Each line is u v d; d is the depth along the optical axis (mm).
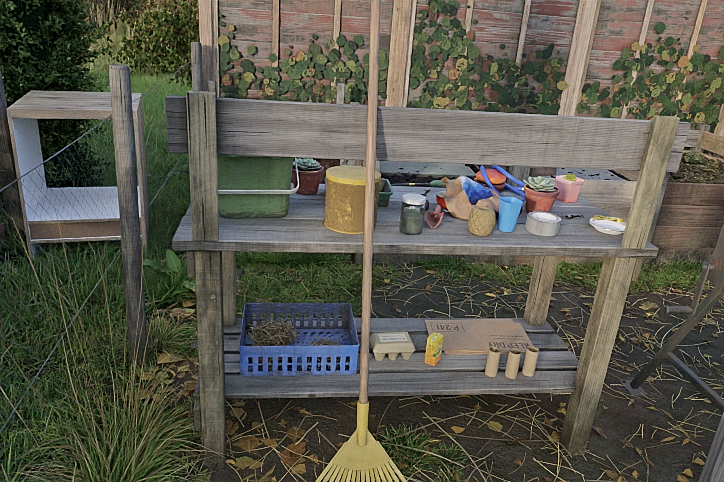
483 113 1585
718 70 4463
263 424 2143
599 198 3576
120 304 2727
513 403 2366
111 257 3263
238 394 1879
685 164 4085
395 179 3673
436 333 2116
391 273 3435
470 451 2089
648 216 1743
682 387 2557
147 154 5143
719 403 2010
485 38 4178
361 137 1567
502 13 4119
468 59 4193
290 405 2254
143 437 1831
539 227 1819
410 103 4263
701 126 4405
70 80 3656
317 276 3294
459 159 1625
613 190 3567
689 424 2296
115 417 1935
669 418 2348
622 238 1861
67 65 3772
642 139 1672
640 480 2009
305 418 2190
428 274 3459
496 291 3287
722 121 4625
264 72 4051
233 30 3943
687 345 2842
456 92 4275
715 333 3036
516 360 2038
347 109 1534
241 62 4008
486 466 1996
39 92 3353
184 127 1499
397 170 3860
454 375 2060
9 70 3375
